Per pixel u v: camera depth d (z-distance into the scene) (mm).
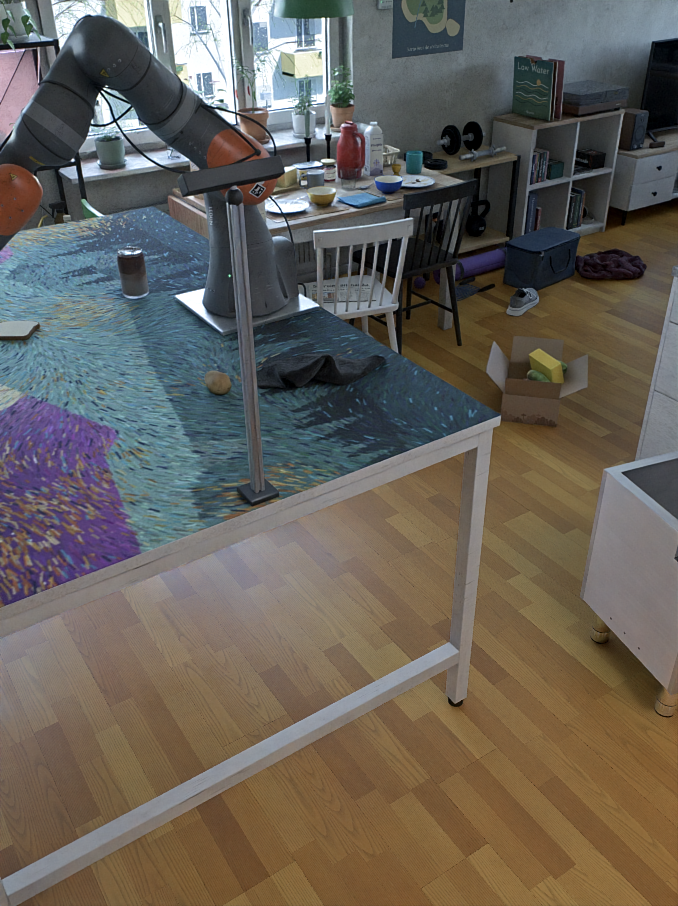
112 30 1777
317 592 2716
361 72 4563
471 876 1915
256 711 2316
